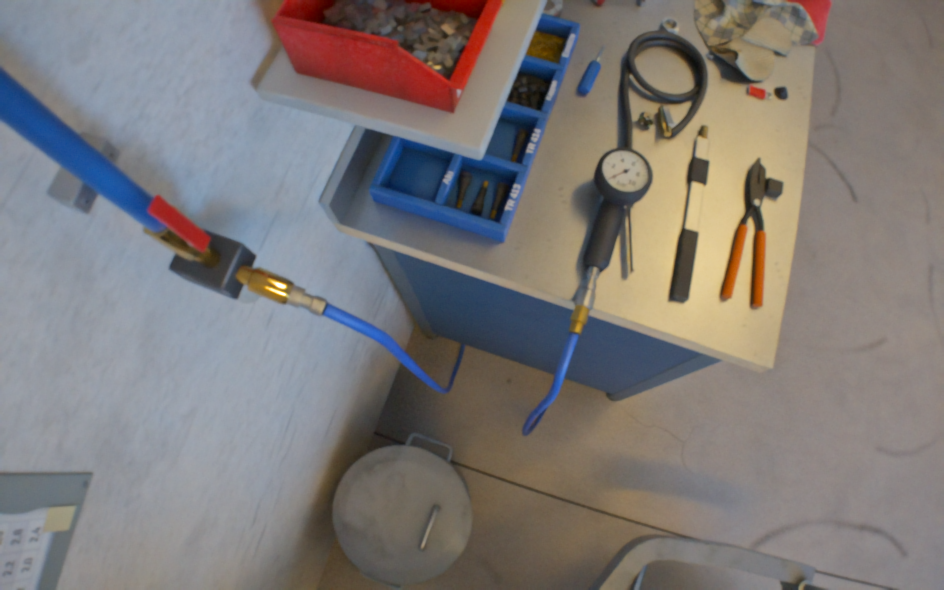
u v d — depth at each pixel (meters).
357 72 0.468
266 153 0.586
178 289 0.506
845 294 1.711
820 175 1.832
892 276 1.726
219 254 0.478
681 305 0.784
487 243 0.812
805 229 1.775
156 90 0.389
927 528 1.488
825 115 1.903
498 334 1.286
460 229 0.819
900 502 1.517
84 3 0.291
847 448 1.573
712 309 0.782
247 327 0.672
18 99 0.229
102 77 0.331
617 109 0.873
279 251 0.695
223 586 0.811
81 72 0.312
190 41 0.405
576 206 0.827
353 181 0.814
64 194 0.316
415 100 0.483
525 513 1.547
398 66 0.440
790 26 0.920
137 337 0.463
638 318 0.780
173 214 0.365
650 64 0.899
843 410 1.606
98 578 0.475
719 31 0.917
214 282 0.474
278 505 0.975
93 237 0.375
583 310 0.755
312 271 0.821
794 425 1.598
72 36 0.293
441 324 1.413
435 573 1.130
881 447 1.569
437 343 1.685
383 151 0.856
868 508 1.517
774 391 1.629
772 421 1.604
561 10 0.931
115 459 0.471
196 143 0.462
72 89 0.310
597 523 1.536
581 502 1.553
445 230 0.819
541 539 1.526
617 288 0.792
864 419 1.596
